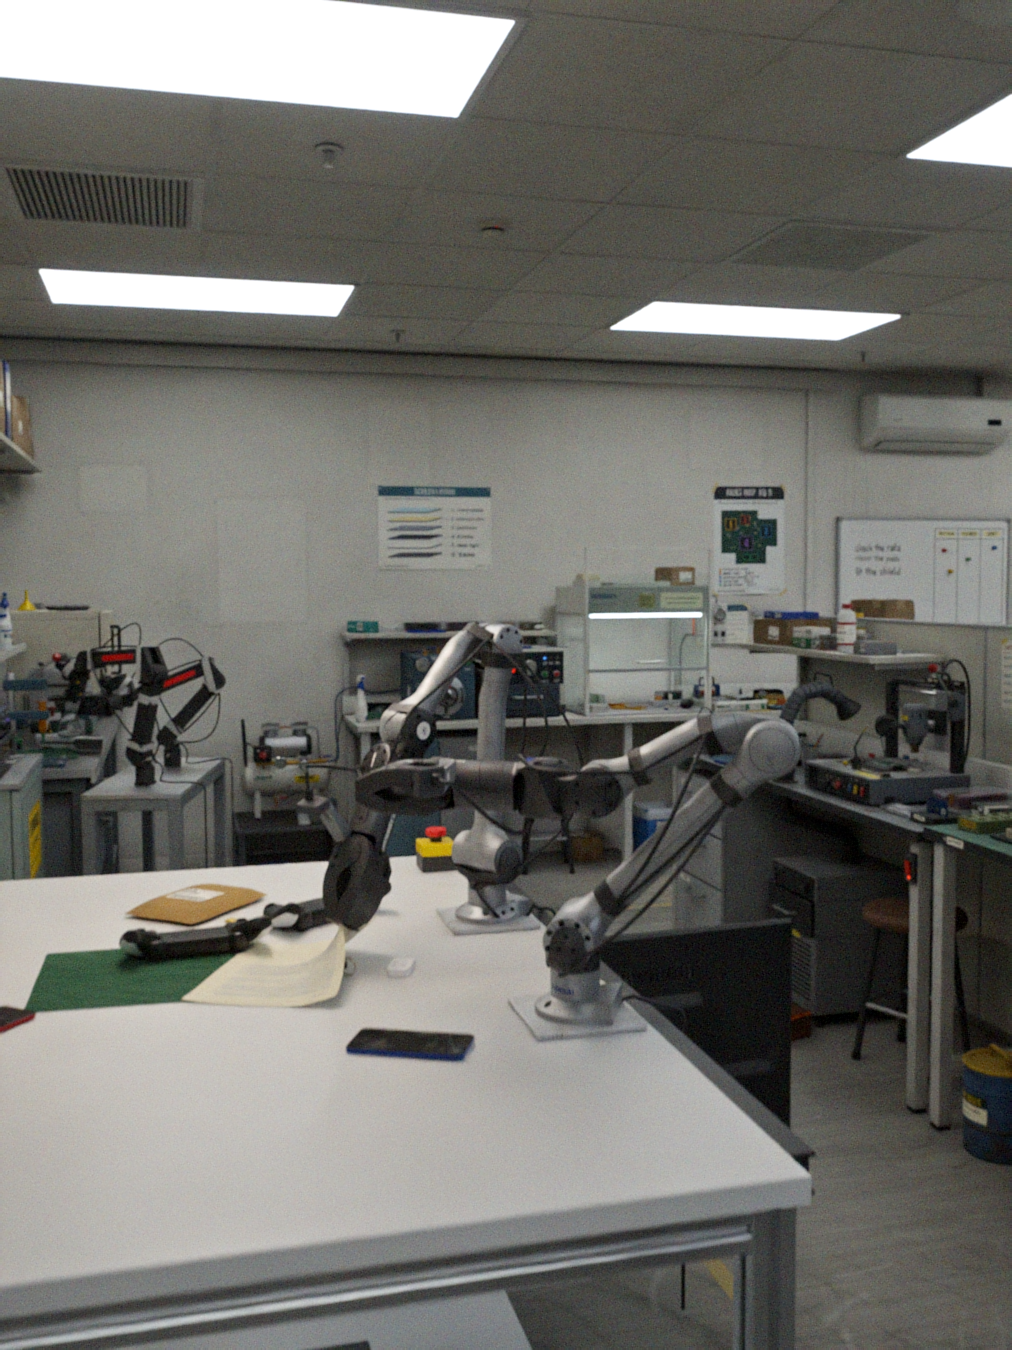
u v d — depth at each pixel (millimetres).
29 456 5550
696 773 4864
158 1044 1548
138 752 4034
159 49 2710
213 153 3387
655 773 1581
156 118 3136
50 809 4037
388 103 3024
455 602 6534
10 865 3360
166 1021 1629
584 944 1575
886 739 4110
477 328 5772
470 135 3268
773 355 6512
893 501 7135
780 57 2783
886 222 4088
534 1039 1558
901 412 6889
